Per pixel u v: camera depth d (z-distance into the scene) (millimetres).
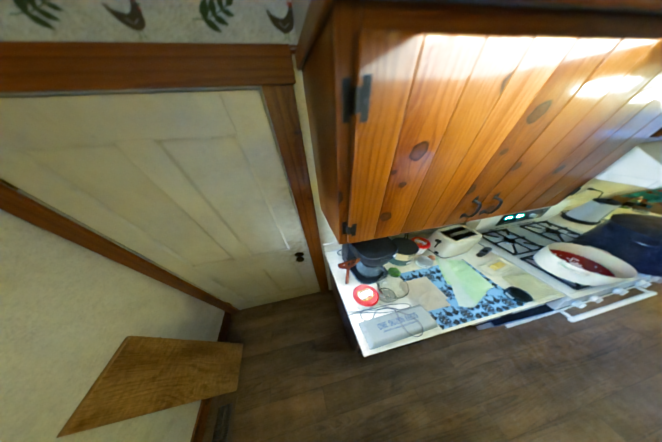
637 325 1263
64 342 545
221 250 885
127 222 640
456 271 884
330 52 229
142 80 365
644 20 271
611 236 824
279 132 503
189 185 580
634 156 523
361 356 1190
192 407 916
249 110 463
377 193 403
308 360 1186
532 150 413
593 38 259
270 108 454
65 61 325
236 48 361
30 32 304
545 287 777
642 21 271
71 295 588
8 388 435
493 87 280
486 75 264
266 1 336
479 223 1043
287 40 381
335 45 213
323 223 885
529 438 858
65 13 298
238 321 1447
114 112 407
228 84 400
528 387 1014
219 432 927
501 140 368
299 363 1174
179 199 610
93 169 493
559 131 386
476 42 230
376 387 1050
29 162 441
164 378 753
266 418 964
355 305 759
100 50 324
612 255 827
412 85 251
